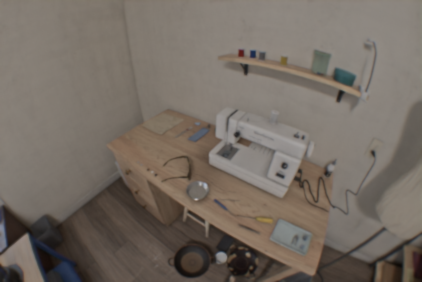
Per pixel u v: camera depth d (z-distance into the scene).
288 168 0.573
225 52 0.842
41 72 0.805
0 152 0.688
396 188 0.313
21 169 0.865
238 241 1.190
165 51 1.096
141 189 1.091
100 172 1.560
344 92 0.498
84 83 1.127
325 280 0.773
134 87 1.546
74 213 1.380
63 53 0.883
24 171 0.891
